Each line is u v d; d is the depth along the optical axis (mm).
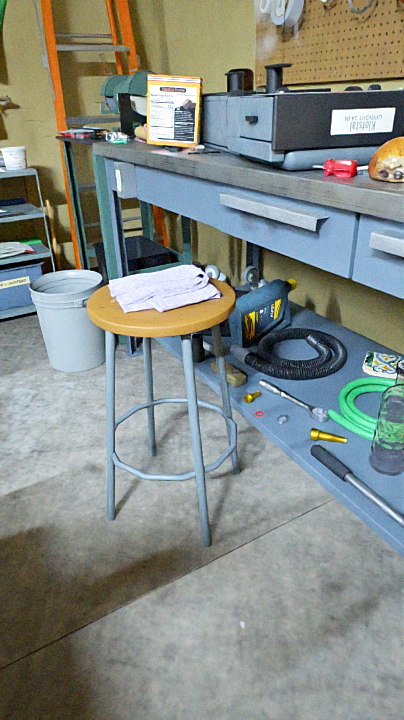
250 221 1059
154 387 1905
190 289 1040
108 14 2401
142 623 1045
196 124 1375
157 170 1412
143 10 2539
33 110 2480
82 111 2597
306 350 1715
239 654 980
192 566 1170
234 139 1051
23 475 1477
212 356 1698
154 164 1352
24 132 2501
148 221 2573
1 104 2399
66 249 2868
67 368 2024
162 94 1353
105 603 1090
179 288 1034
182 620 1049
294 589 1106
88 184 2507
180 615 1059
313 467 1176
